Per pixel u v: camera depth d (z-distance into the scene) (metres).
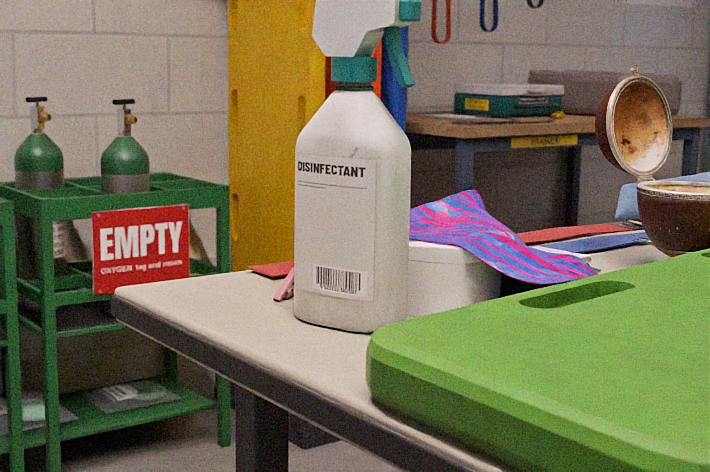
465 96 3.106
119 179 2.347
